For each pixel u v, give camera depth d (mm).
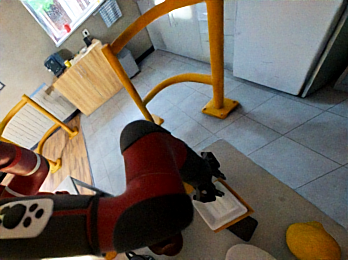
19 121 2889
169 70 2182
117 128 2133
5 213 196
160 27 2110
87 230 165
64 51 2363
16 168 464
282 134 1044
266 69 1151
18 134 3066
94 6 2171
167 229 155
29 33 2094
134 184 184
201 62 1894
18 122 2896
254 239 399
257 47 1102
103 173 1810
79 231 162
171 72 2130
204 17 1377
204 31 1481
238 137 1190
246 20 1048
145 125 245
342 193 774
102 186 1708
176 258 467
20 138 3141
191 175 292
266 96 1238
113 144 1995
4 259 189
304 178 876
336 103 974
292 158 950
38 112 2887
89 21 2211
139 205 159
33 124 3021
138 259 498
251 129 1169
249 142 1130
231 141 1203
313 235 313
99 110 2719
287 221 384
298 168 912
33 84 2540
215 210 400
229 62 1463
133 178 195
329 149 882
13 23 1980
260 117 1179
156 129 241
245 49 1193
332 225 344
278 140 1039
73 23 2264
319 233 312
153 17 1039
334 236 335
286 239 348
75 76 2263
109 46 1073
